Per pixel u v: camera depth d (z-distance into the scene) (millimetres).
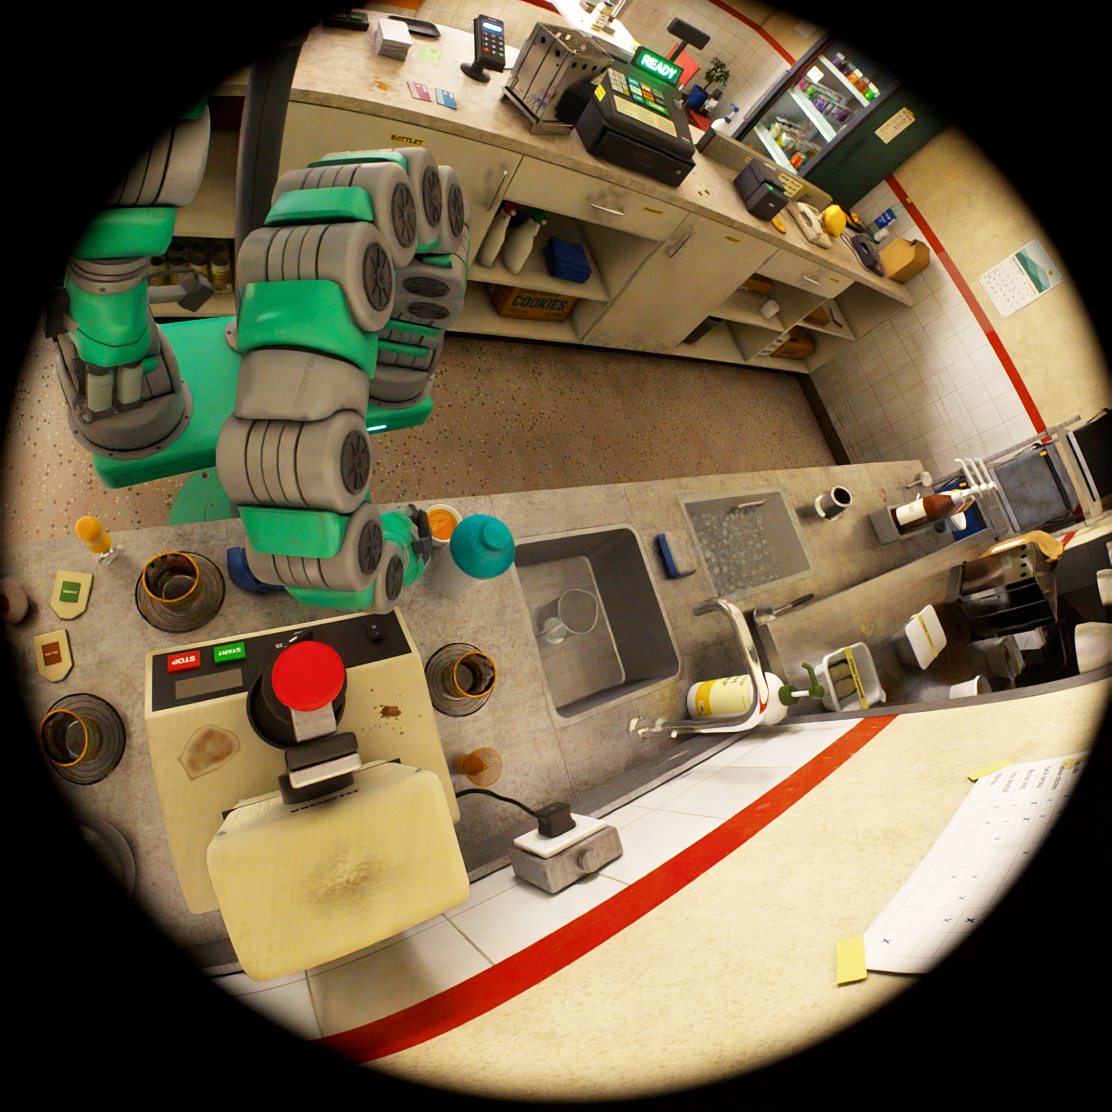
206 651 542
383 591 443
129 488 1339
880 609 1141
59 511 1216
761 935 322
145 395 619
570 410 2338
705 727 725
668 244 1865
